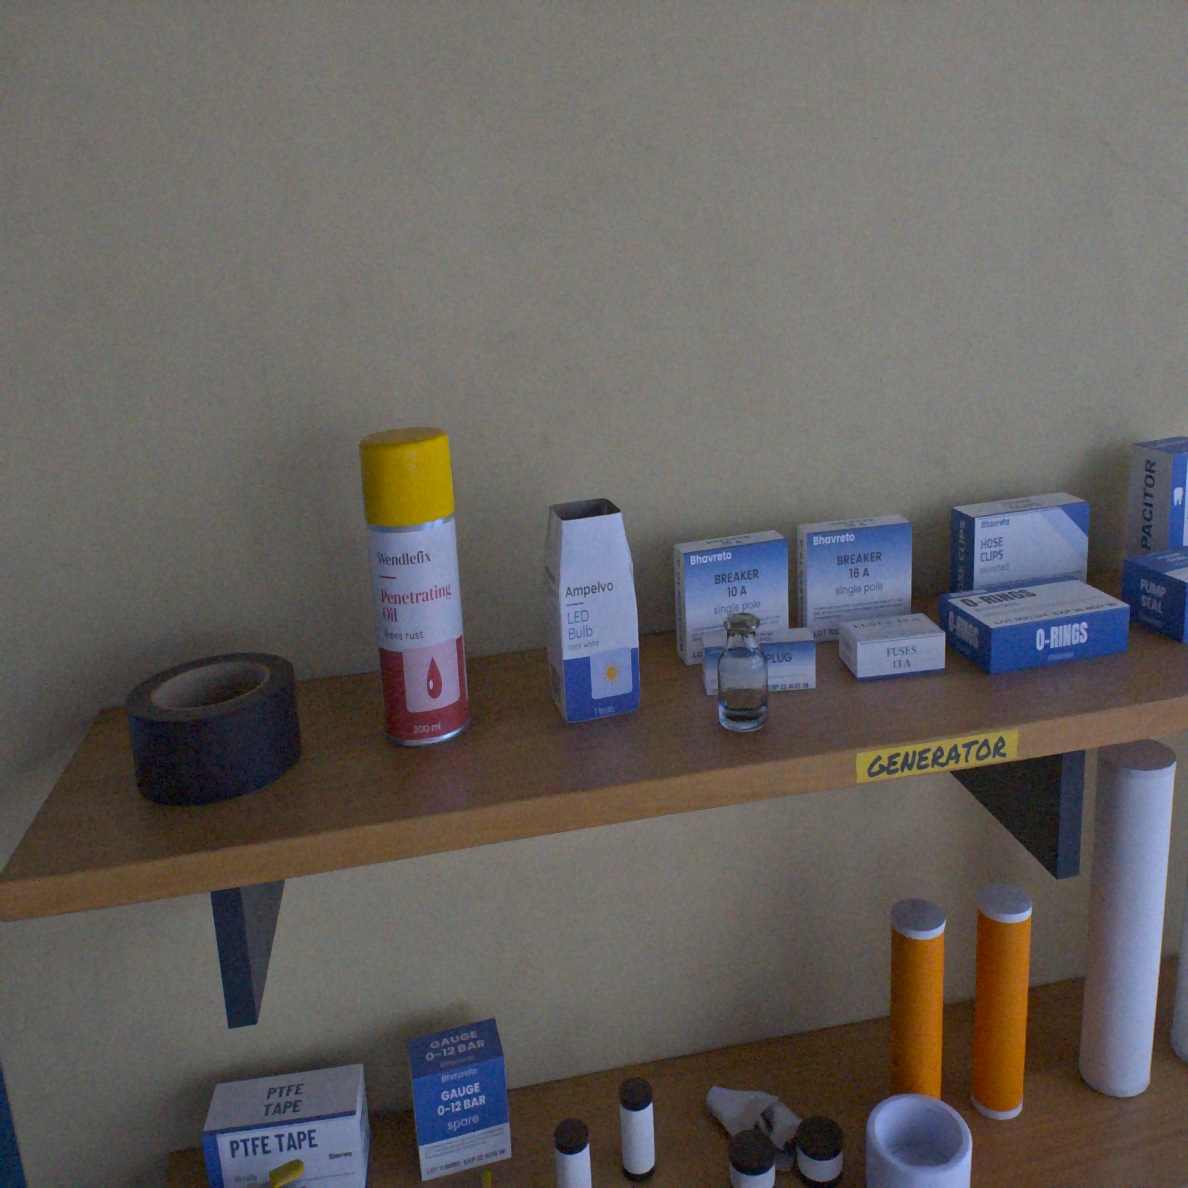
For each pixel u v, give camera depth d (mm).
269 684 772
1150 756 921
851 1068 1032
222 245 856
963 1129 882
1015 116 940
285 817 712
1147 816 910
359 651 936
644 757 750
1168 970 1117
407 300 886
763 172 914
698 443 950
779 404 955
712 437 951
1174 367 1011
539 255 897
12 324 841
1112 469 1020
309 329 878
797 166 917
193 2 819
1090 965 971
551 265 900
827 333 950
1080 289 980
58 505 873
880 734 757
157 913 952
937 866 1073
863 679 842
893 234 942
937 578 1012
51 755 910
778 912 1054
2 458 859
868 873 1061
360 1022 1004
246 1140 911
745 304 933
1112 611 845
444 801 714
